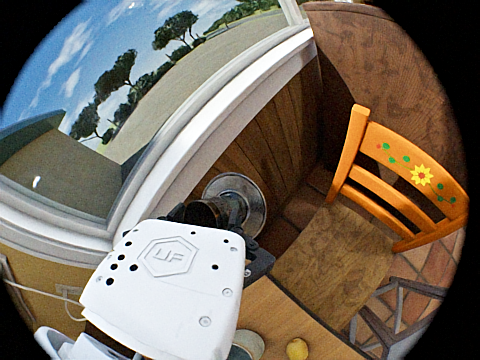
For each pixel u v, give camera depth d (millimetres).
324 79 376
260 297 259
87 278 287
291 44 269
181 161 282
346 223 437
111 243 340
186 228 115
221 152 374
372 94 259
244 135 401
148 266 72
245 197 238
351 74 267
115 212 322
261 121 409
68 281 232
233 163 439
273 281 265
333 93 402
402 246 234
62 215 217
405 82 115
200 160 347
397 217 535
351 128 214
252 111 354
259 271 102
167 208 362
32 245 119
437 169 71
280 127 482
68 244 210
